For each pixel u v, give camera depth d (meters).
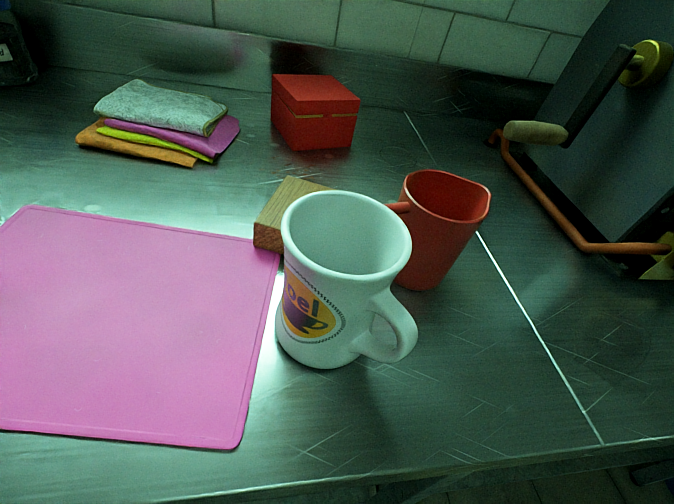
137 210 0.377
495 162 0.616
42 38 0.536
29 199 0.359
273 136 0.537
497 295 0.388
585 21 0.641
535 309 0.383
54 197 0.368
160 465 0.225
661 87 0.393
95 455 0.222
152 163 0.437
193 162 0.445
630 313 0.407
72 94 0.515
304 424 0.258
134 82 0.515
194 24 0.553
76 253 0.321
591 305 0.405
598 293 0.422
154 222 0.369
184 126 0.457
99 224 0.350
